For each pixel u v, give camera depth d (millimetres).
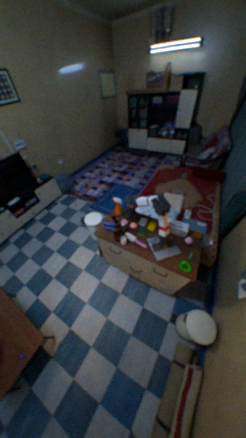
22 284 1677
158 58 2836
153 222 1236
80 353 1163
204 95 2920
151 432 761
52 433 809
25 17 1550
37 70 1976
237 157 1867
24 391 976
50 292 1585
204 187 2078
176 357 1019
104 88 3395
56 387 996
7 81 1712
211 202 1826
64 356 1152
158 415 796
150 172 3348
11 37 1528
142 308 1391
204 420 667
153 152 4214
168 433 713
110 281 1622
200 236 1061
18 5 1453
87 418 857
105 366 1085
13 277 1754
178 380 895
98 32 2560
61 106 2603
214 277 1456
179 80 2955
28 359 924
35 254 1988
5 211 2033
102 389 977
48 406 910
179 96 3017
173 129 3530
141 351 1140
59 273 1748
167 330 1230
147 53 2858
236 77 2419
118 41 2922
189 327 962
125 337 1227
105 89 3439
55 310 1442
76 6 1964
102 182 3225
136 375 1025
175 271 924
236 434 495
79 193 2996
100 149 4193
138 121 3786
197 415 733
